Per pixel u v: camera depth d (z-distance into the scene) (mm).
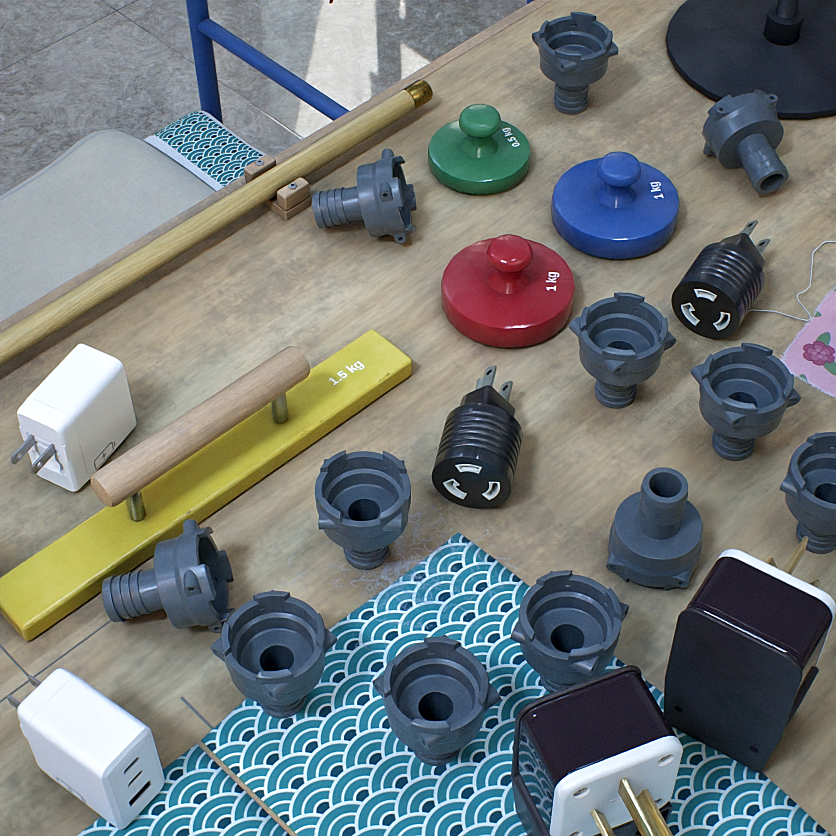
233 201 1094
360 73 2531
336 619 897
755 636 756
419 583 912
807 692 863
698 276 1012
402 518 876
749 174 1115
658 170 1118
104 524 922
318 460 973
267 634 842
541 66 1167
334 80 2520
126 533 918
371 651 882
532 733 728
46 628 890
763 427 929
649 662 876
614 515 944
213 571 903
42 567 902
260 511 948
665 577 896
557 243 1100
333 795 824
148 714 857
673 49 1233
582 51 1179
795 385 1011
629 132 1179
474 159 1134
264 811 818
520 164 1132
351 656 880
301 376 944
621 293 974
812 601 769
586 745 718
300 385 993
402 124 1187
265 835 809
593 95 1209
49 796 825
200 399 1007
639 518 895
